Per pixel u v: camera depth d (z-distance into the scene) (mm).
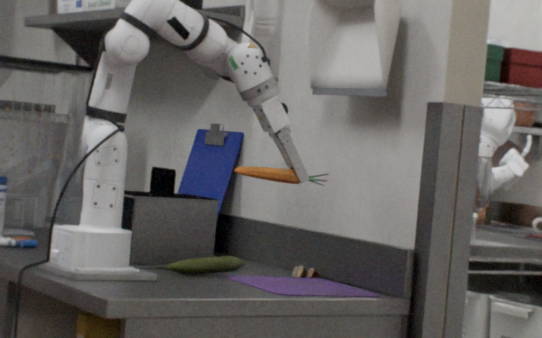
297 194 2763
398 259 2404
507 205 5765
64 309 2508
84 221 2301
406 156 2447
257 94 2367
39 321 2479
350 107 2615
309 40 2588
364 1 2496
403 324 2423
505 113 4499
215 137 3048
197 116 3171
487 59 2723
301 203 2748
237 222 2919
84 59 3575
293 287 2381
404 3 2482
